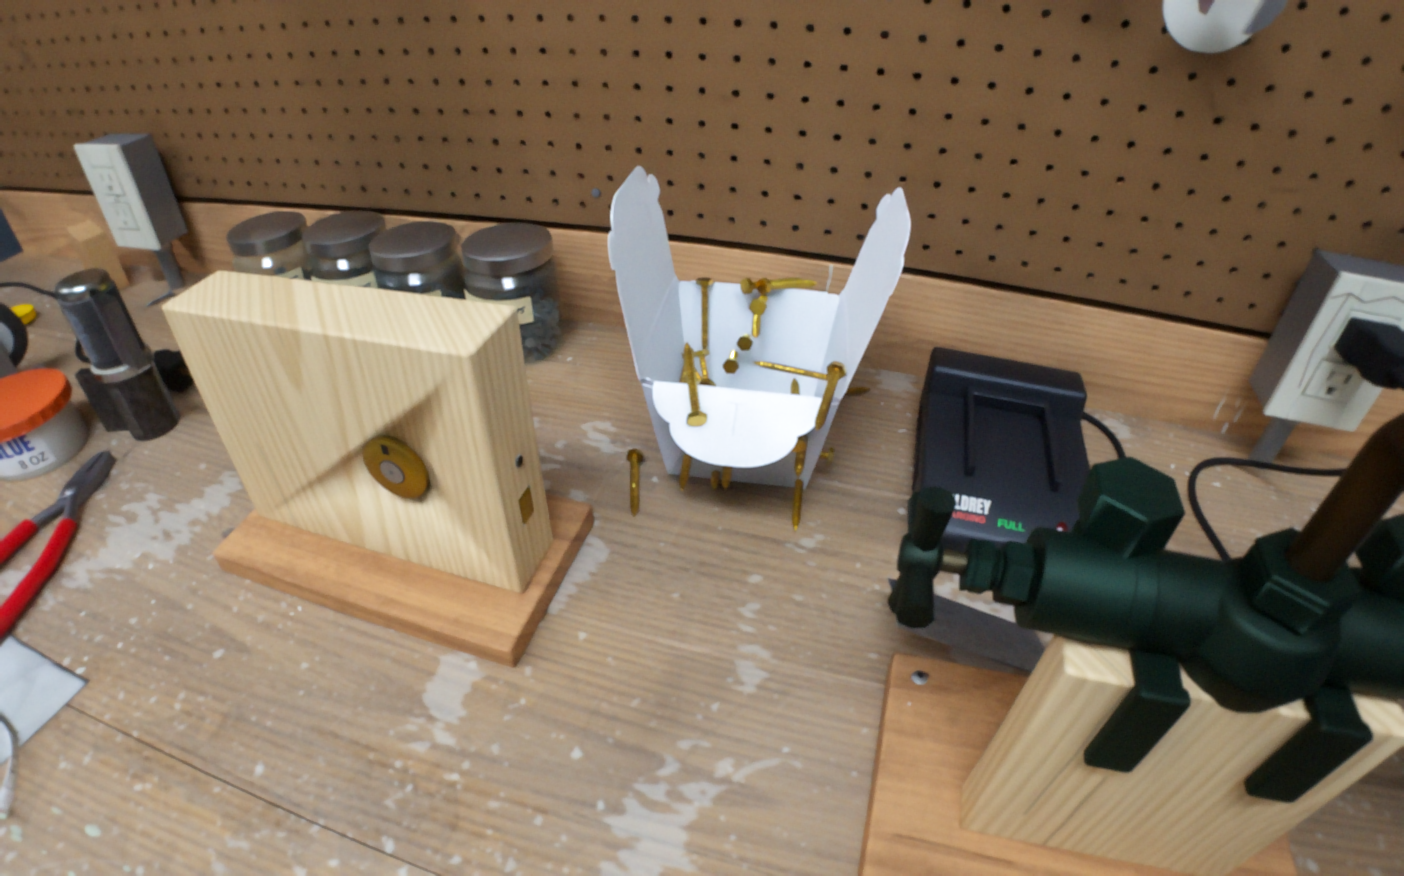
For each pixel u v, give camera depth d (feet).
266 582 1.394
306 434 1.244
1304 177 1.381
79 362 2.103
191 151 2.226
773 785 1.111
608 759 1.147
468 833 1.040
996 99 1.502
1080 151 1.511
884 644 1.323
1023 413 1.636
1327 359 1.417
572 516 1.504
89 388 1.722
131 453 1.743
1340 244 1.434
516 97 1.822
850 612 1.383
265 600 1.382
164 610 1.351
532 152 1.911
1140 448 1.764
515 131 1.885
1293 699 0.621
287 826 1.031
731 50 1.606
